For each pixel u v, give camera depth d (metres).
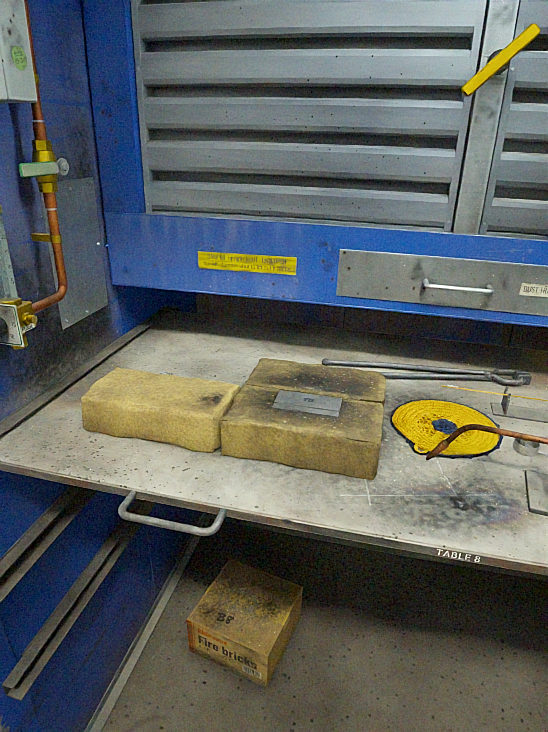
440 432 0.786
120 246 0.993
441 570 1.664
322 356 1.064
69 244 0.886
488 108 0.747
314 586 1.596
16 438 0.750
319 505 0.631
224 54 0.816
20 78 0.602
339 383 0.808
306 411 0.719
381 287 0.898
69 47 0.812
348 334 1.189
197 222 0.933
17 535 0.842
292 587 1.425
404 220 0.860
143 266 0.999
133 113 0.879
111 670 1.254
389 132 0.809
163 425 0.727
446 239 0.839
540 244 0.806
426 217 0.848
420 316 1.379
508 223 0.820
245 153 0.875
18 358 0.796
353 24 0.753
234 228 0.921
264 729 1.191
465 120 0.772
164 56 0.839
